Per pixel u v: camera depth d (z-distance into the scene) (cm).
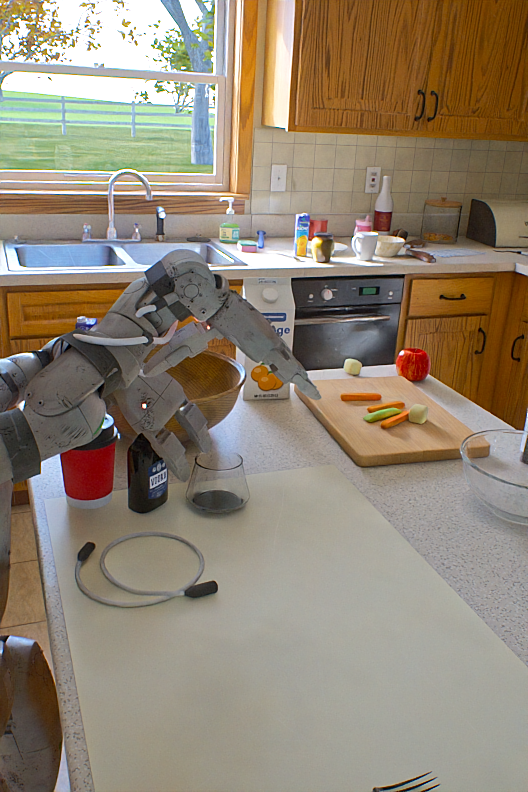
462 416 147.9
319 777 66.6
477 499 116.4
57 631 83.0
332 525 106.8
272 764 67.6
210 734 70.5
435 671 80.0
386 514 110.6
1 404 95.9
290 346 147.6
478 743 71.1
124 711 72.6
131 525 104.0
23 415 71.3
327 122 290.6
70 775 66.1
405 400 148.4
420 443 129.6
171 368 144.4
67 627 83.5
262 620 86.4
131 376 74.6
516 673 80.3
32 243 290.1
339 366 299.3
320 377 164.9
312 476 120.5
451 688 77.7
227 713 73.0
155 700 74.1
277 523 106.5
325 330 291.1
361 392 151.3
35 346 254.0
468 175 356.2
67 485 106.6
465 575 97.1
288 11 278.3
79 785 64.6
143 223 311.0
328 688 76.8
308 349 291.6
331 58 282.1
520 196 370.4
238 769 66.9
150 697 74.4
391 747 70.1
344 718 73.2
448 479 122.2
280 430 137.1
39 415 71.1
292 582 93.6
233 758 68.0
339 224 341.4
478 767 68.5
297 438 134.2
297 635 84.3
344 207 340.4
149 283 76.4
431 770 67.9
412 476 122.6
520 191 369.4
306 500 113.1
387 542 103.3
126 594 89.6
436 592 93.2
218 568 95.5
